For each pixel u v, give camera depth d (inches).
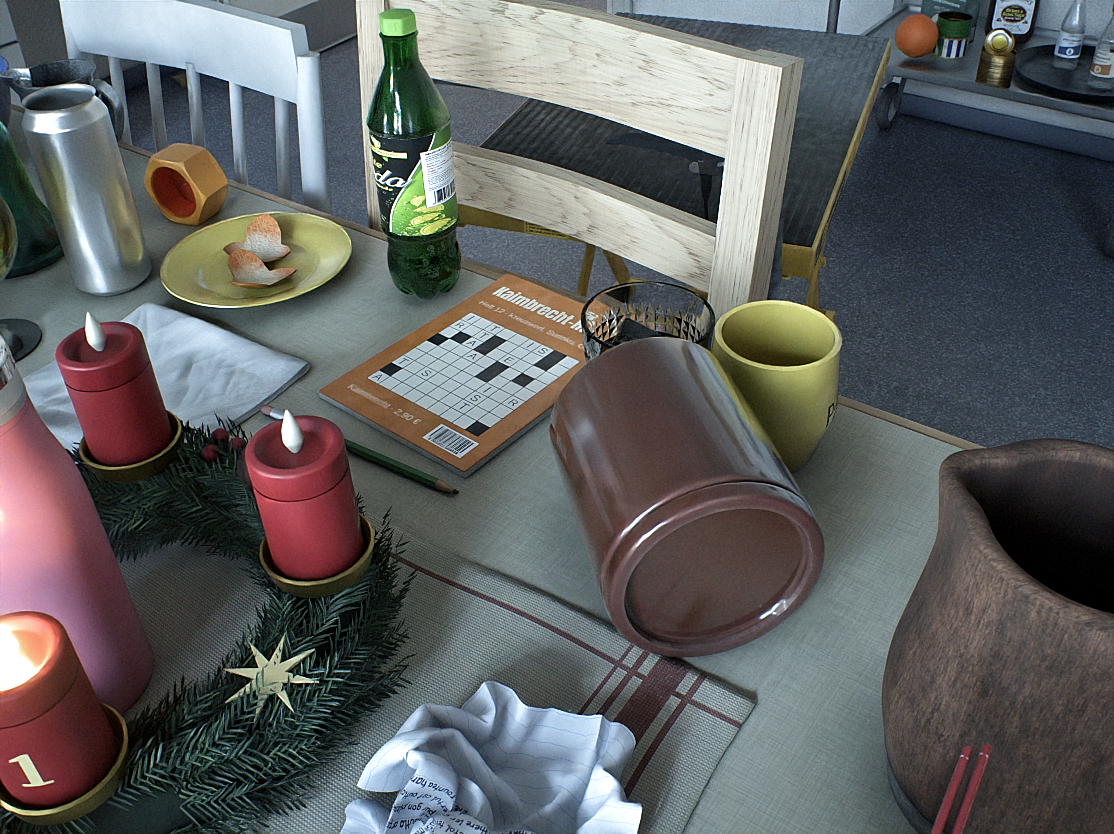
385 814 19.87
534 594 24.80
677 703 22.28
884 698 19.43
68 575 19.77
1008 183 104.97
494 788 19.88
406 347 32.59
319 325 34.20
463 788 19.58
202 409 30.48
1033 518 18.77
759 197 30.35
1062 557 19.28
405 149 31.47
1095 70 92.04
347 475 20.89
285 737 19.70
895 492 27.31
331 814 20.47
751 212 30.71
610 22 31.70
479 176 37.22
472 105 123.85
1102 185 104.27
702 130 31.15
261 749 19.67
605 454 22.60
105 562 20.76
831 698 22.37
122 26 46.52
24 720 16.29
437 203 32.82
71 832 18.38
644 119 32.48
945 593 17.22
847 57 63.33
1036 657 15.75
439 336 33.01
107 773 18.11
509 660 23.33
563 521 26.82
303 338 33.63
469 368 31.63
